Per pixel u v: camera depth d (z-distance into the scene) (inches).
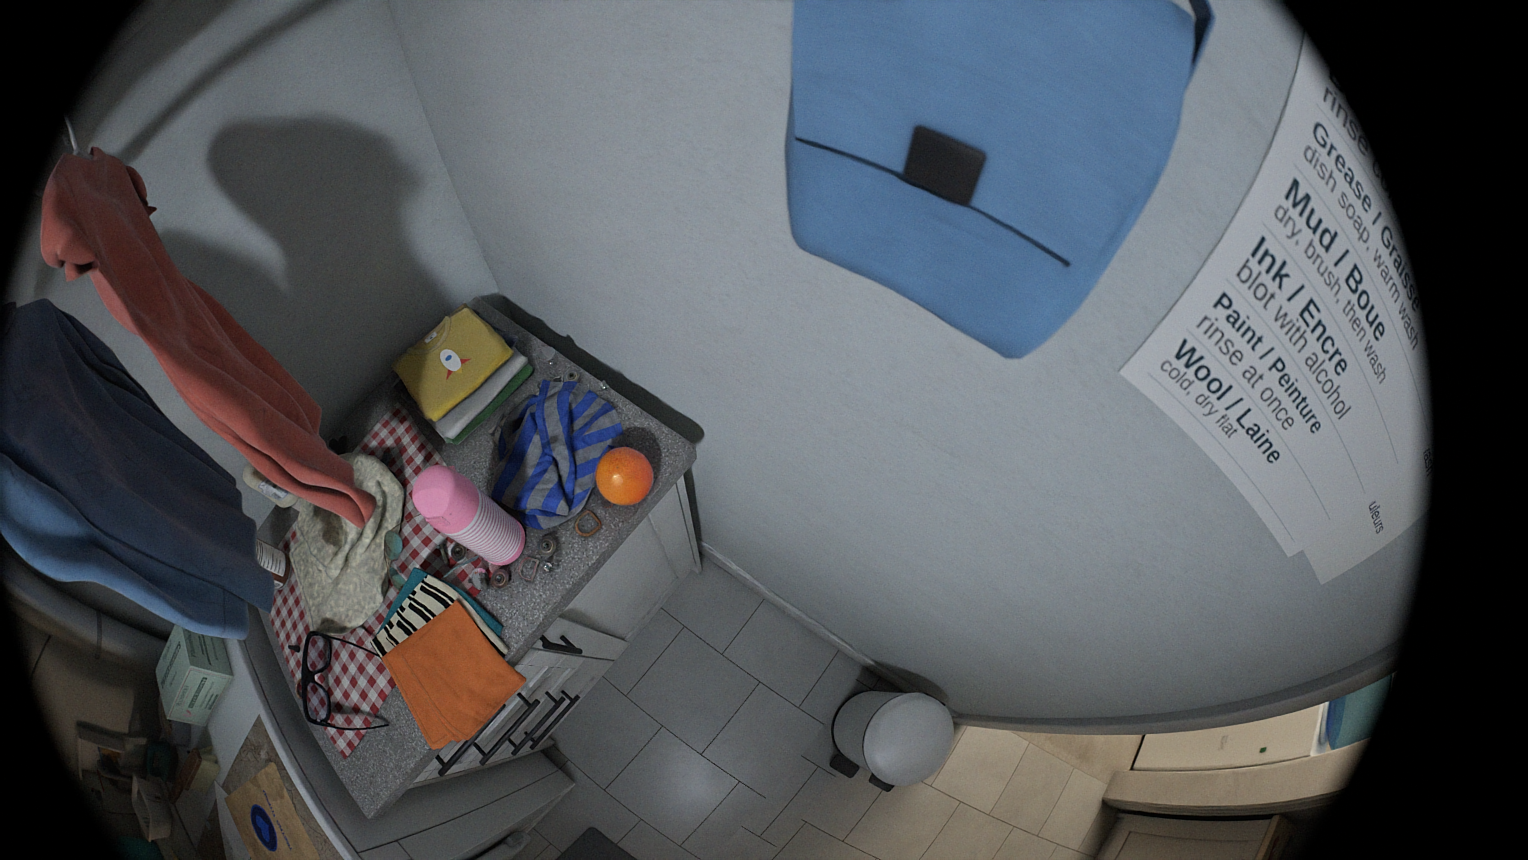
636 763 44.18
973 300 8.37
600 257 21.10
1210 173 3.23
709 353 21.52
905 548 22.75
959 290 8.48
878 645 40.31
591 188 17.13
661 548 37.07
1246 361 4.60
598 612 32.64
